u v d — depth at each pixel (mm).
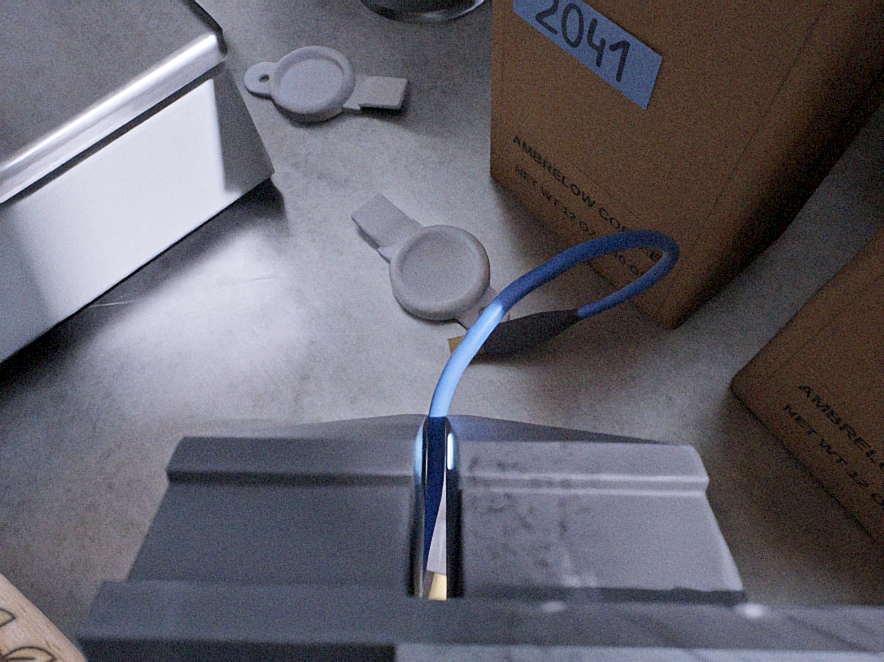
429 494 157
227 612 54
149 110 214
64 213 217
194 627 52
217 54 206
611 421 233
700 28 146
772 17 131
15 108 195
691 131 168
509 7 194
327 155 287
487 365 244
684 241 199
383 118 293
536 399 238
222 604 54
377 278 261
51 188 208
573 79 192
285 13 323
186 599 54
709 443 227
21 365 257
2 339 237
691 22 147
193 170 241
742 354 239
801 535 214
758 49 138
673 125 172
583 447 71
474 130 287
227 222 277
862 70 141
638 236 163
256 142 253
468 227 268
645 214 206
